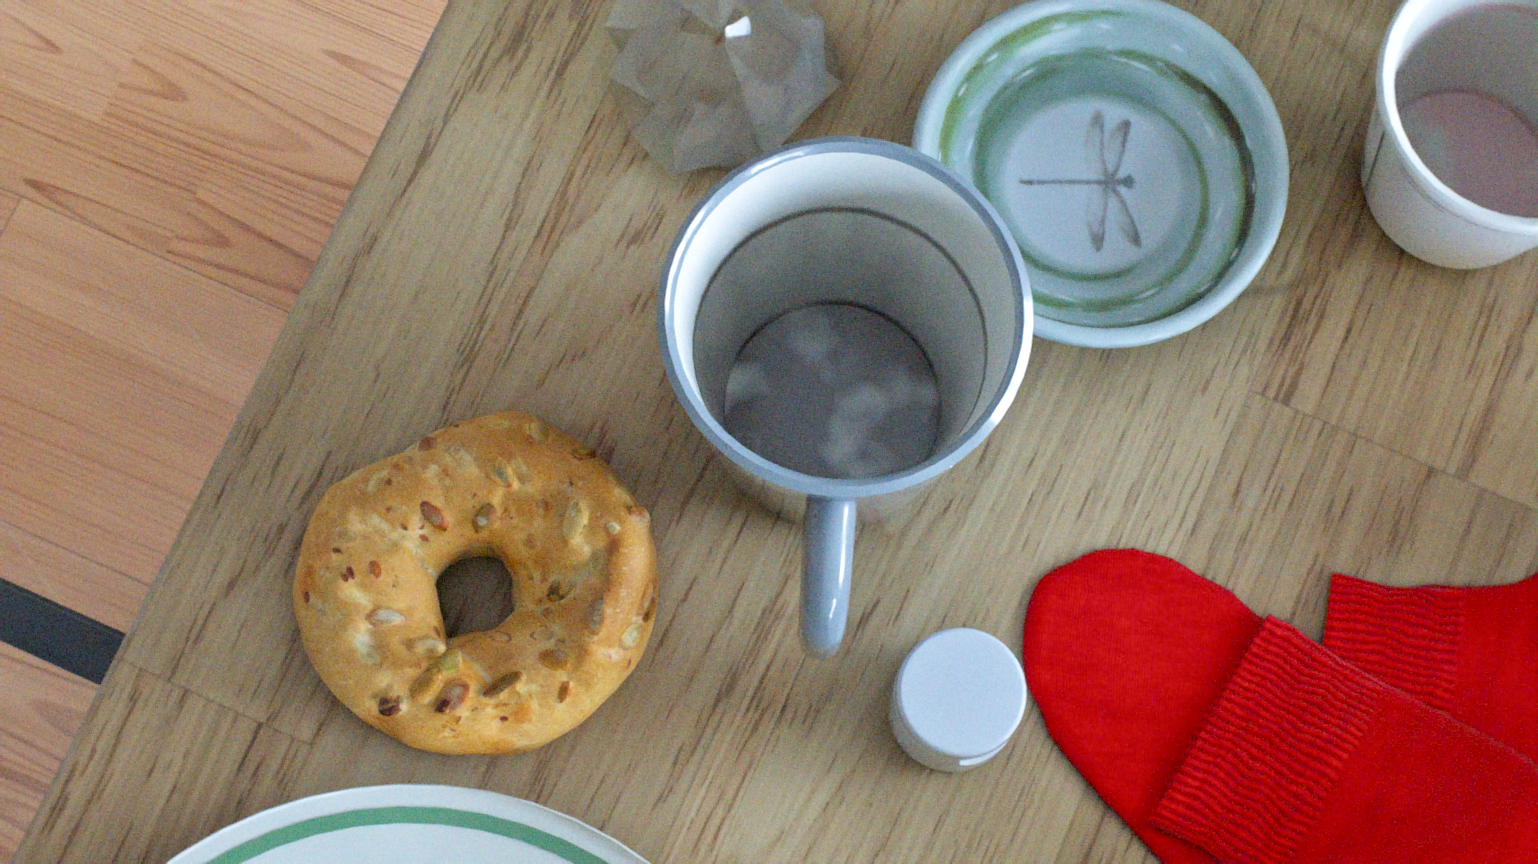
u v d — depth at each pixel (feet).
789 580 2.146
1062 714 2.113
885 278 2.108
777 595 2.143
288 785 2.103
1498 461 2.173
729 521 2.157
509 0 2.268
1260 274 2.211
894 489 1.855
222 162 5.414
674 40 2.260
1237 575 2.149
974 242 1.940
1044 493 2.165
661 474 2.167
